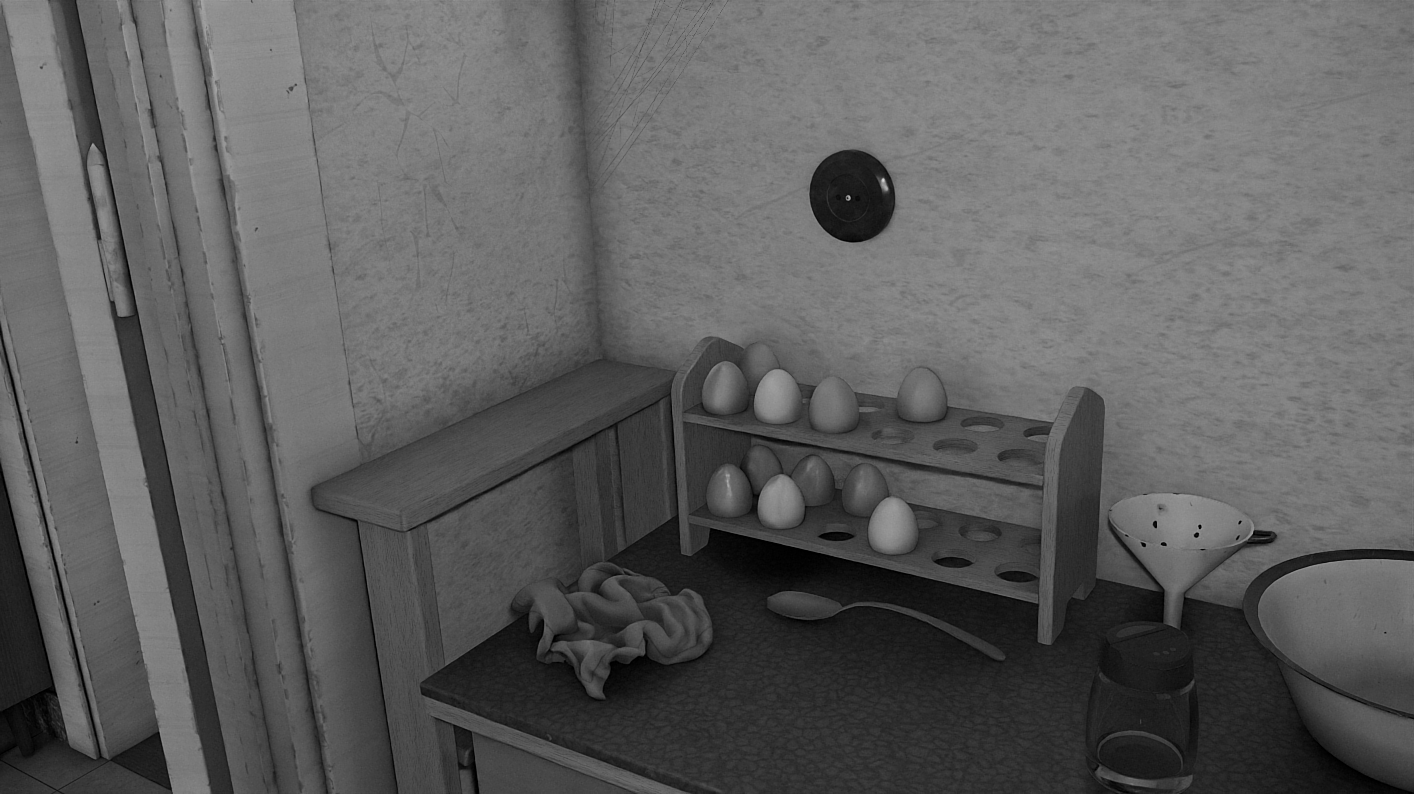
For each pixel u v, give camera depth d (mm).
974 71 1035
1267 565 1023
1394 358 927
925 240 1103
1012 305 1077
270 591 1023
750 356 1168
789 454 1251
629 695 965
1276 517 1008
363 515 994
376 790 1137
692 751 893
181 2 887
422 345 1125
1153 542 1002
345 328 1049
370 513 988
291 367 994
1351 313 933
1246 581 1036
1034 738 888
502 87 1165
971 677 966
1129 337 1030
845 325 1173
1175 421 1029
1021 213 1049
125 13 889
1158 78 959
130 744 2312
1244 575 1036
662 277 1273
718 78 1169
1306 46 898
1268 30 908
